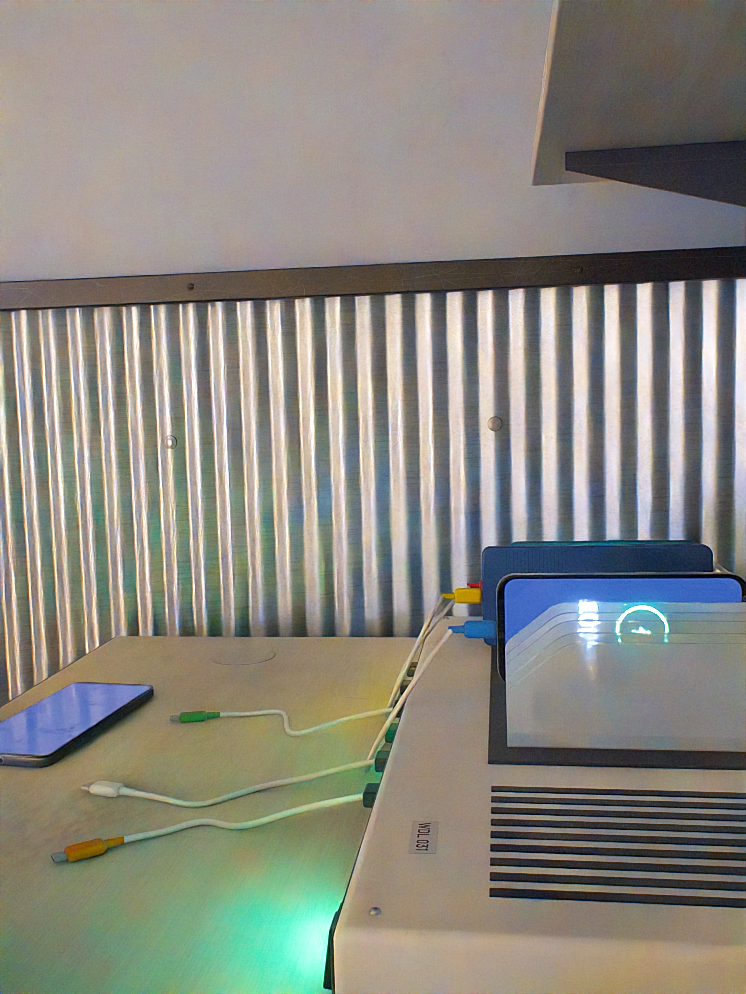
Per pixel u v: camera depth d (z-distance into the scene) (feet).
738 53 1.874
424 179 3.234
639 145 2.528
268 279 3.225
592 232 3.178
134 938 1.397
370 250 3.281
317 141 3.270
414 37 3.194
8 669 3.554
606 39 1.779
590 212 3.173
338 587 3.354
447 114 3.204
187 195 3.347
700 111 2.245
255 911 1.461
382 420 3.273
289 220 3.308
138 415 3.372
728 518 3.154
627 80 2.011
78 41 3.346
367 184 3.261
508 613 1.969
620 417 3.155
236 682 2.688
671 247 3.150
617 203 3.159
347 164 3.264
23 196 3.426
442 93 3.200
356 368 3.276
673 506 3.174
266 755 2.115
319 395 3.288
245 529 3.382
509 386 3.215
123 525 3.421
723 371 3.100
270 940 1.380
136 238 3.386
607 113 2.237
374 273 3.176
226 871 1.590
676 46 1.826
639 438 3.171
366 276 3.181
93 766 2.080
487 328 3.190
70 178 3.397
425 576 3.311
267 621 3.387
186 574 3.417
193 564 3.417
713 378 3.108
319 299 3.262
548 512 3.229
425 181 3.235
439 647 1.966
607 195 3.161
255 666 2.850
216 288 3.252
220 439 3.349
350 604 3.338
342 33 3.224
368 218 3.272
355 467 3.303
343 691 2.574
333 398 3.289
